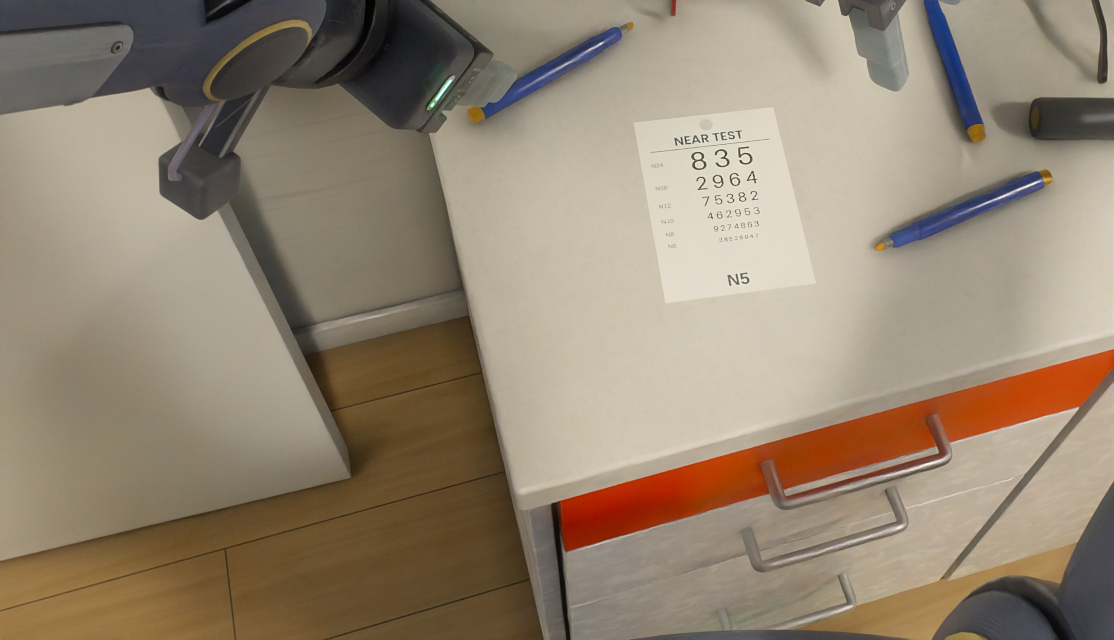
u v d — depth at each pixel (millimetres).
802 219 875
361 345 1732
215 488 1545
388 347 1733
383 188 1467
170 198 544
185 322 1206
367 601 1567
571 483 777
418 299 1708
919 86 938
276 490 1600
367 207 1490
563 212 865
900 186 894
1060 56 960
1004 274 864
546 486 771
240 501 1599
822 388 814
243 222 1442
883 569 1358
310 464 1561
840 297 847
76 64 377
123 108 934
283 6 437
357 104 1326
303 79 504
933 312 846
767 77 933
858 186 891
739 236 863
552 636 1253
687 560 1089
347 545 1598
